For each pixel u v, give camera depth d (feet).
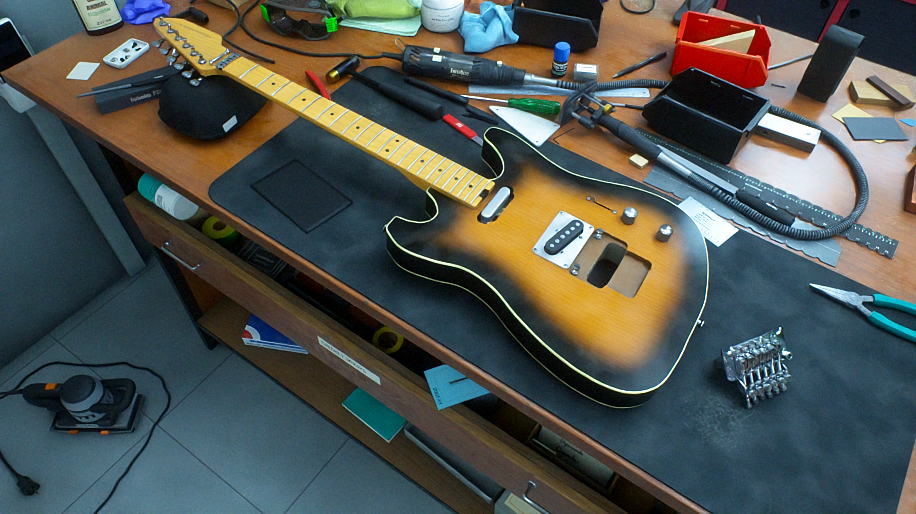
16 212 4.861
